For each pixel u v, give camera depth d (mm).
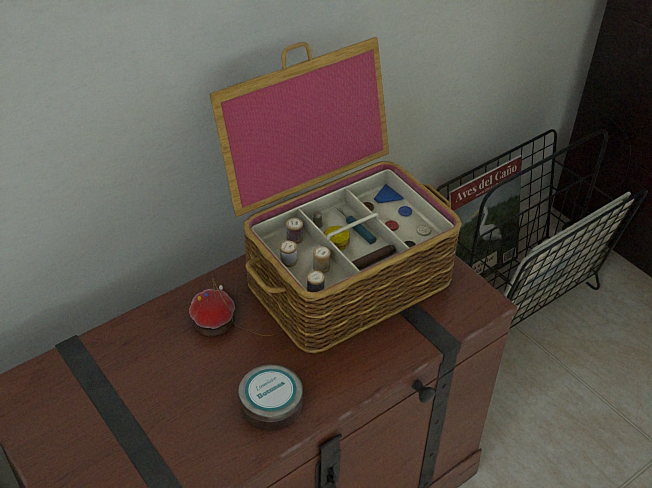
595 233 1727
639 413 1726
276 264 1168
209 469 1078
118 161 1220
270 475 1113
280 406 1106
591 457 1650
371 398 1162
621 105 1777
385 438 1273
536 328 1886
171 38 1155
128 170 1241
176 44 1165
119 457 1088
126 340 1228
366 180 1324
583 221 1676
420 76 1536
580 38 1796
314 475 1195
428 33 1481
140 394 1160
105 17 1074
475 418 1459
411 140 1632
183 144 1278
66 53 1070
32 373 1182
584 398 1751
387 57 1450
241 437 1113
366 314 1225
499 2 1554
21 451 1092
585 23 1774
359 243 1259
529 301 1796
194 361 1202
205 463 1084
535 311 1855
